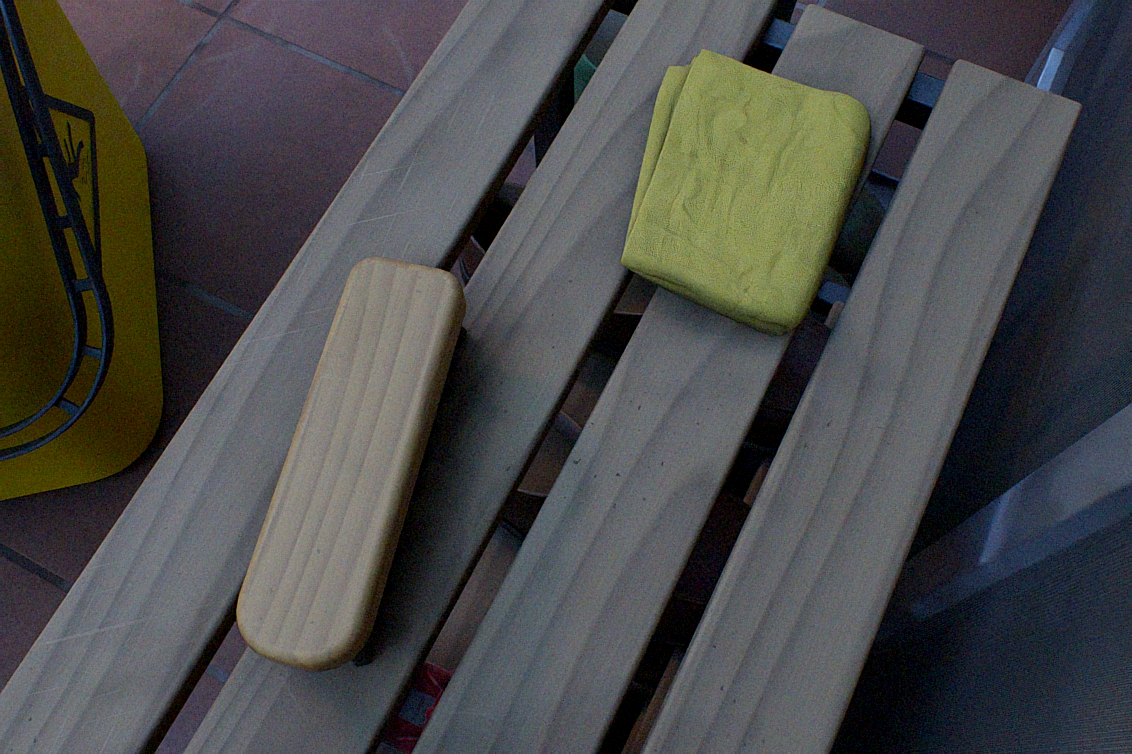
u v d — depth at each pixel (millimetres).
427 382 392
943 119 477
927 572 499
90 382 829
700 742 380
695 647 393
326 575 365
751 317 431
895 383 430
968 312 441
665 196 452
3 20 695
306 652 355
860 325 440
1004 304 442
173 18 1173
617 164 473
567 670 391
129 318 921
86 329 760
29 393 768
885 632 568
